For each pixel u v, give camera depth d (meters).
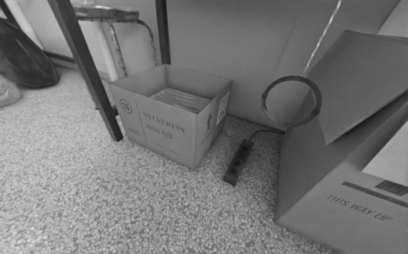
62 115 0.865
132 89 0.665
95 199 0.511
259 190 0.579
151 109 0.523
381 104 0.209
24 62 0.967
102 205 0.497
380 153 0.215
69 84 1.185
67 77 1.288
